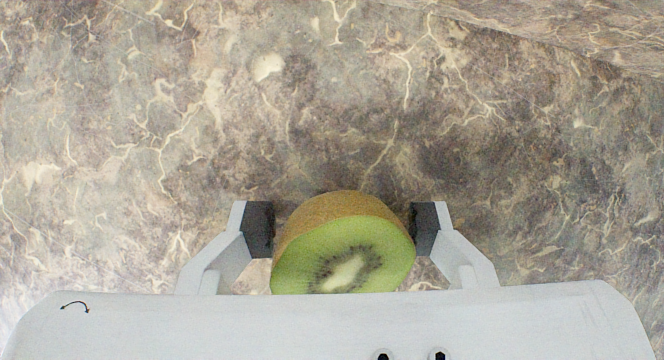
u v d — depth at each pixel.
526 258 0.179
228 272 0.120
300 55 0.145
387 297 0.100
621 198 0.185
